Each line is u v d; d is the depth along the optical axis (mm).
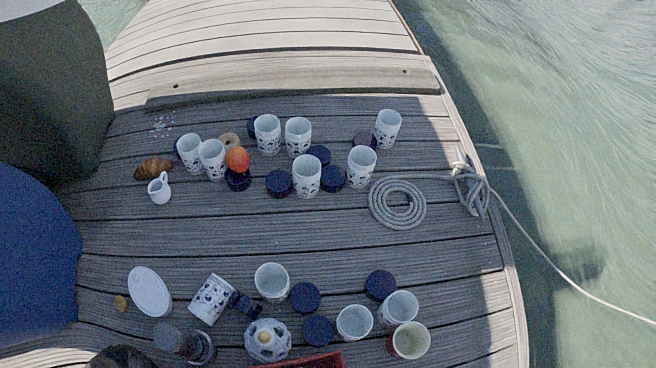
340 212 942
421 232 930
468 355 747
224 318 757
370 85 1197
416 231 931
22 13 516
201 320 746
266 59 1287
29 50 518
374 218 941
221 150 939
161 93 1109
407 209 966
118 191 908
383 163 1047
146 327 707
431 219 955
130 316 712
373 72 1243
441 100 1242
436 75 1329
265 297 729
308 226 911
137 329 697
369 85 1196
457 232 939
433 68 1356
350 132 1103
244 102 1141
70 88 616
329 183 943
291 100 1162
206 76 1212
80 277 725
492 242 930
